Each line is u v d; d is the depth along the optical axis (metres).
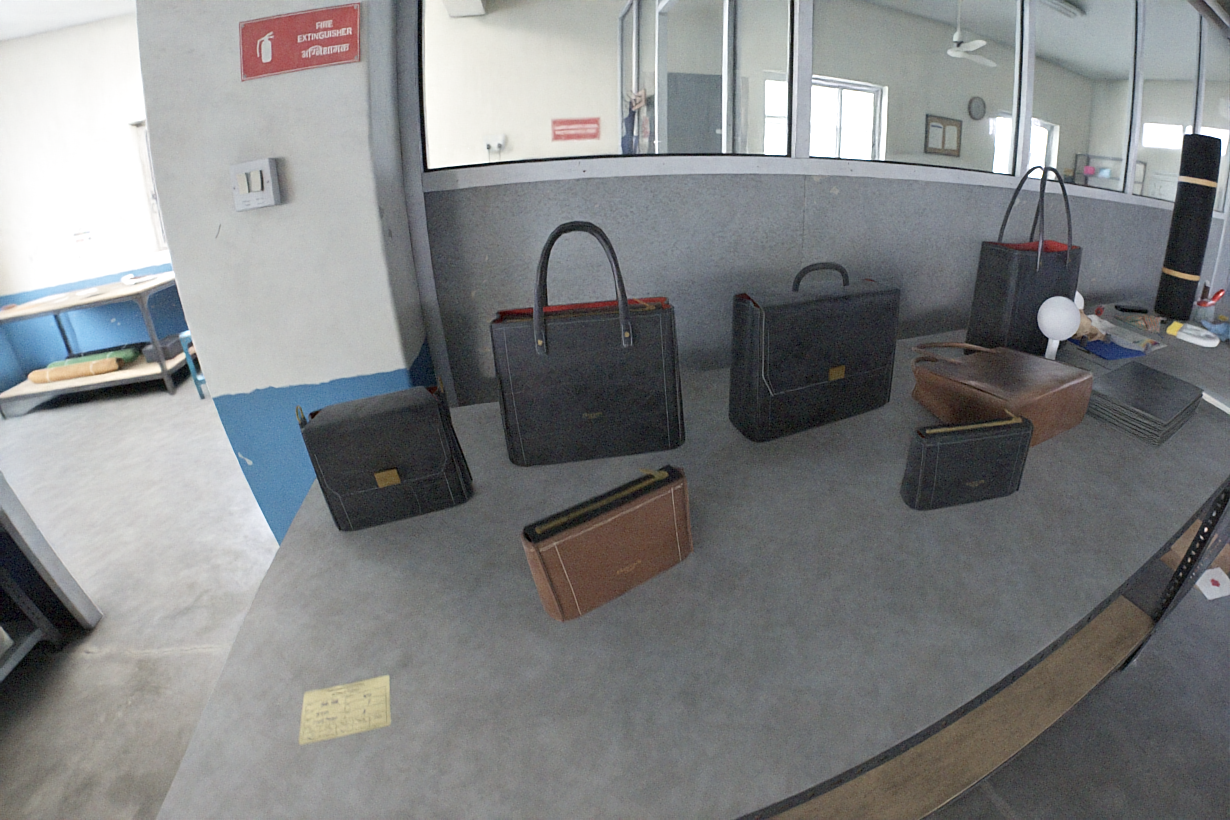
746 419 0.827
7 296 1.917
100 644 0.747
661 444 0.795
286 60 0.604
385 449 0.553
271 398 0.779
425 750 0.309
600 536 0.480
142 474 1.520
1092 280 2.092
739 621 0.491
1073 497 0.663
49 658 0.636
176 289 2.752
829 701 0.396
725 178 1.244
